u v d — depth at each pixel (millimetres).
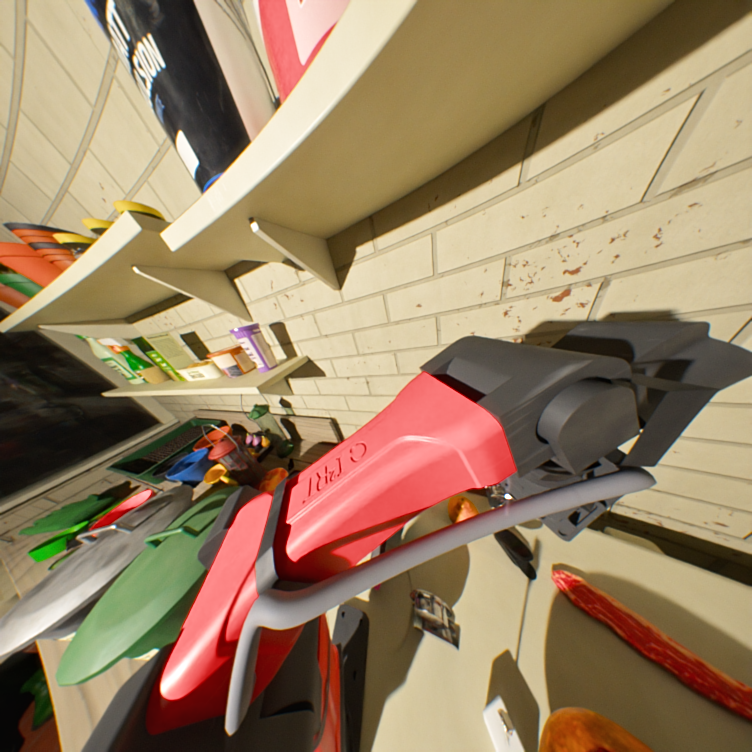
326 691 179
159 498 489
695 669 295
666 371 116
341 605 377
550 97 226
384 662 328
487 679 303
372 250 352
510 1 135
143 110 396
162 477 768
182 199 457
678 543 441
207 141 216
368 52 126
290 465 676
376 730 298
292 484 118
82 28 376
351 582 76
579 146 234
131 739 77
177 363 686
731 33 202
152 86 210
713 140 219
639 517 441
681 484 379
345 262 383
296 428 779
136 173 470
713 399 307
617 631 313
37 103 478
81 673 290
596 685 294
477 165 260
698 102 214
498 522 88
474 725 286
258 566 87
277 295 495
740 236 238
